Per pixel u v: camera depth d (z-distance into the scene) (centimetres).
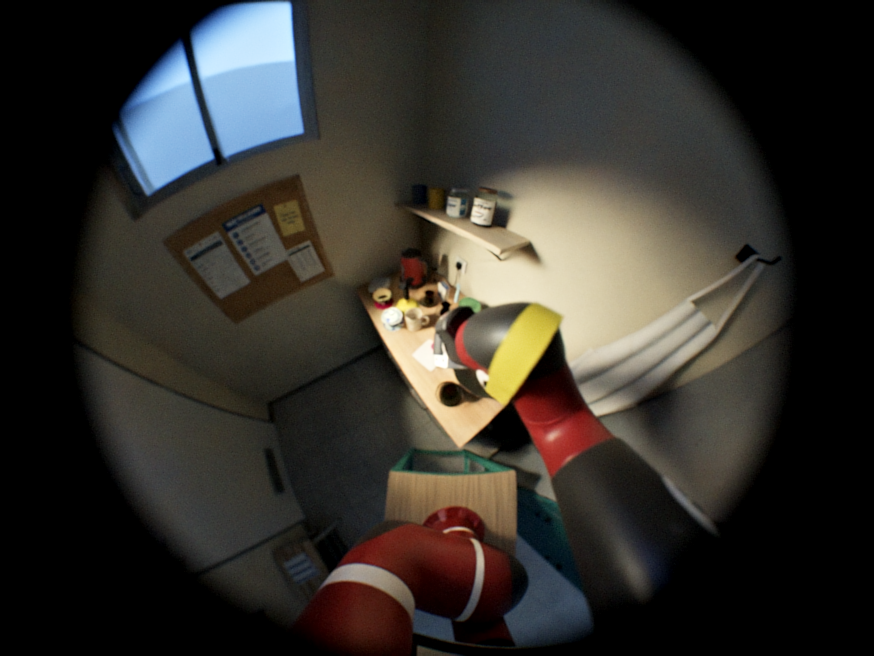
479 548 9.8
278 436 90.1
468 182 59.5
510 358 12.6
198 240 26.5
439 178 70.8
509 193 48.5
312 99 27.0
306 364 112.6
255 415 79.3
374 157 58.3
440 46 21.3
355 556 5.8
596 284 37.7
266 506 33.1
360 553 6.3
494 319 15.4
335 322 109.1
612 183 22.0
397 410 126.4
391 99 40.4
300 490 63.9
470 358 18.7
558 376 12.7
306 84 21.0
